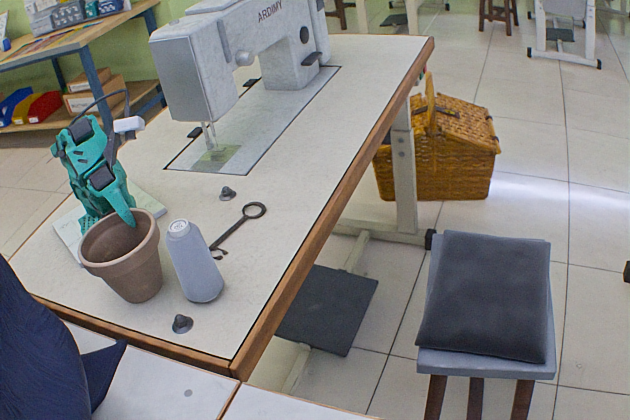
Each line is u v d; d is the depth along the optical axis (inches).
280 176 33.23
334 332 57.06
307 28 41.58
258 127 39.01
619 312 55.02
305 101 41.29
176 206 32.61
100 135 25.78
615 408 45.78
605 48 119.77
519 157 82.11
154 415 20.91
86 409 17.52
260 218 30.18
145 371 22.83
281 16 37.62
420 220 73.56
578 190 73.45
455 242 41.31
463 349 34.24
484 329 34.33
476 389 45.76
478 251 40.11
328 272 63.59
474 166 70.31
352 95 40.90
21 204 98.61
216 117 32.60
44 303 27.57
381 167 73.28
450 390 52.29
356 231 71.34
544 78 105.08
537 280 36.73
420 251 68.80
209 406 20.97
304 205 30.47
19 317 18.11
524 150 83.52
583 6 96.83
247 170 34.49
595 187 73.42
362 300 60.20
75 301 27.24
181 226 23.22
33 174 108.59
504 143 85.90
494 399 50.39
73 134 25.04
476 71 110.64
